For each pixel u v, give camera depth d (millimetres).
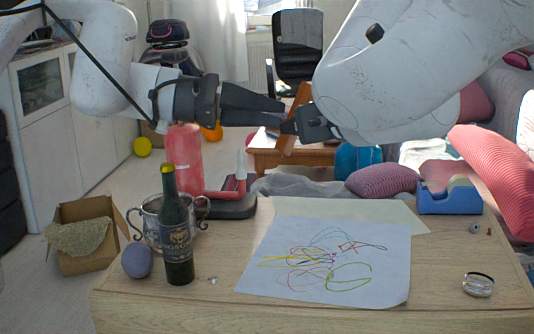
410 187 2031
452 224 958
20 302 2276
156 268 880
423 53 336
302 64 4434
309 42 4360
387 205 1057
